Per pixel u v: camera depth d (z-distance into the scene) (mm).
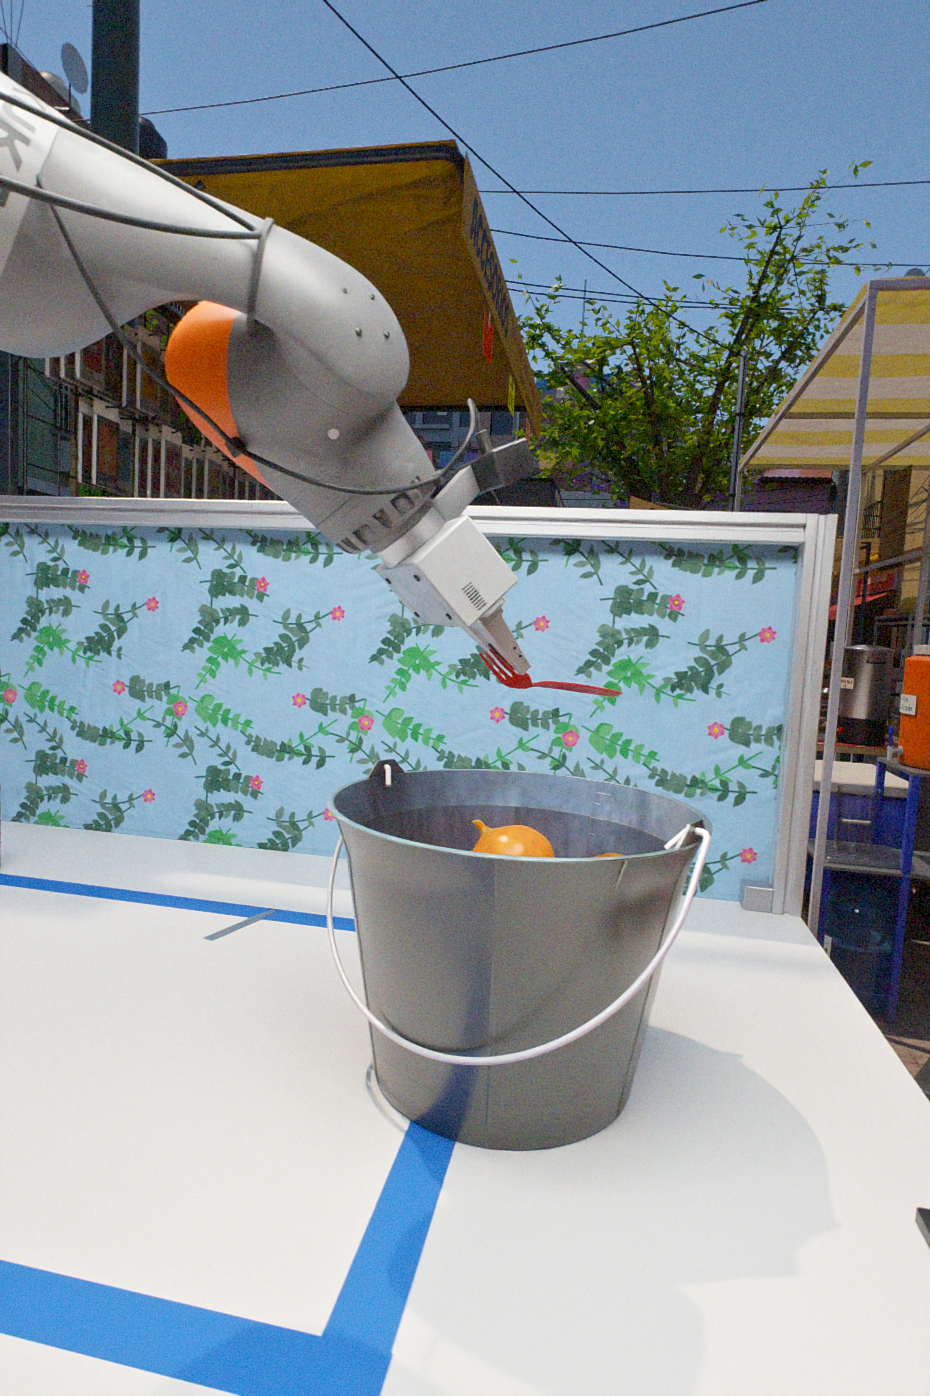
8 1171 516
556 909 515
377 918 571
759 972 897
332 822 1255
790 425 3694
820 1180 550
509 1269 458
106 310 425
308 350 467
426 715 1212
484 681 1191
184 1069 644
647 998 586
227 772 1283
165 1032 700
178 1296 428
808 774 1075
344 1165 539
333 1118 590
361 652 1224
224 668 1270
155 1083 622
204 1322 413
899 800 2676
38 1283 431
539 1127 560
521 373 2221
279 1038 700
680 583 1126
